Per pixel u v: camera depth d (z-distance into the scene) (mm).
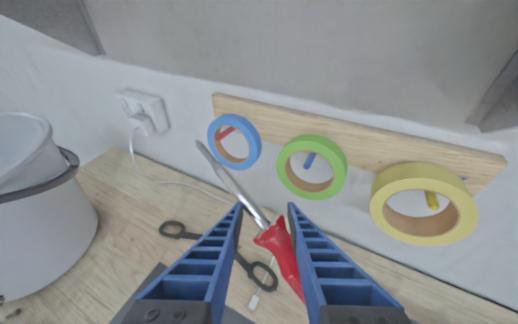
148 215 507
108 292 383
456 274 390
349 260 97
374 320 67
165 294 88
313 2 251
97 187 576
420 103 261
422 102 259
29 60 690
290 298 373
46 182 320
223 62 356
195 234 459
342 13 245
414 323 279
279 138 373
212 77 385
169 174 611
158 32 383
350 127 302
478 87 228
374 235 429
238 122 337
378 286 81
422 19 217
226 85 381
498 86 218
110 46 465
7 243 306
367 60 260
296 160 408
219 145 396
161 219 498
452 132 263
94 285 392
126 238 463
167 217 502
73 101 717
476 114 239
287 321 348
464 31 209
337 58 274
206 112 447
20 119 401
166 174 611
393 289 382
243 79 358
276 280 385
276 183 476
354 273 93
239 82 365
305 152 364
